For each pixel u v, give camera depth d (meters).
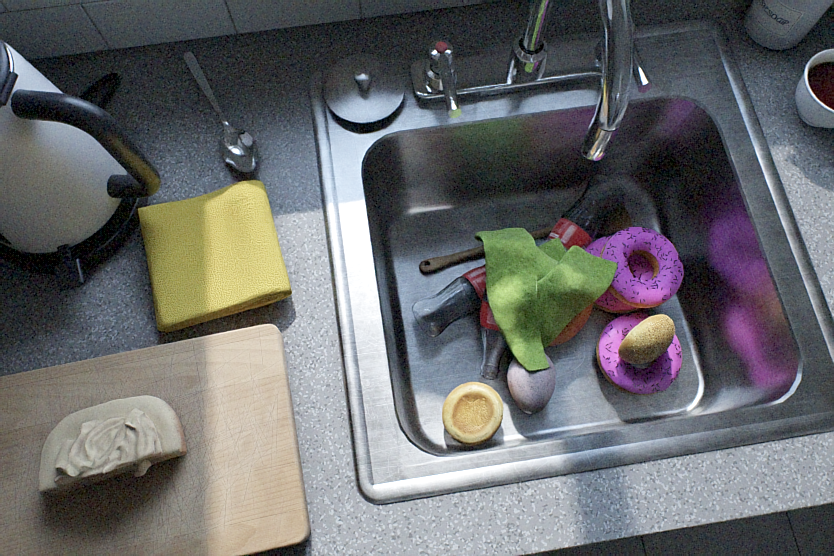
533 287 0.779
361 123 0.751
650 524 0.624
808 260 0.708
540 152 0.846
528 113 0.770
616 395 0.844
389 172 0.825
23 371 0.671
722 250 0.788
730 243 0.770
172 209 0.708
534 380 0.792
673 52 0.798
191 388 0.643
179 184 0.741
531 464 0.638
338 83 0.765
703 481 0.637
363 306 0.692
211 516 0.605
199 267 0.687
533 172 0.888
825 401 0.660
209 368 0.650
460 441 0.799
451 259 0.893
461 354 0.861
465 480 0.633
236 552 0.595
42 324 0.687
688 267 0.867
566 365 0.857
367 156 0.758
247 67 0.793
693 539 1.468
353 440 0.645
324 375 0.670
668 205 0.899
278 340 0.660
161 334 0.684
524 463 0.639
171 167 0.748
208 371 0.649
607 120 0.531
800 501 0.631
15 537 0.598
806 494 0.633
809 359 0.674
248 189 0.706
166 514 0.605
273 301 0.689
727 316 0.794
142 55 0.798
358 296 0.695
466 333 0.871
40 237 0.651
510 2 0.825
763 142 0.755
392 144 0.779
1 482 0.614
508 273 0.790
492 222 0.923
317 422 0.654
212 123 0.767
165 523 0.603
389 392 0.662
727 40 0.803
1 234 0.643
